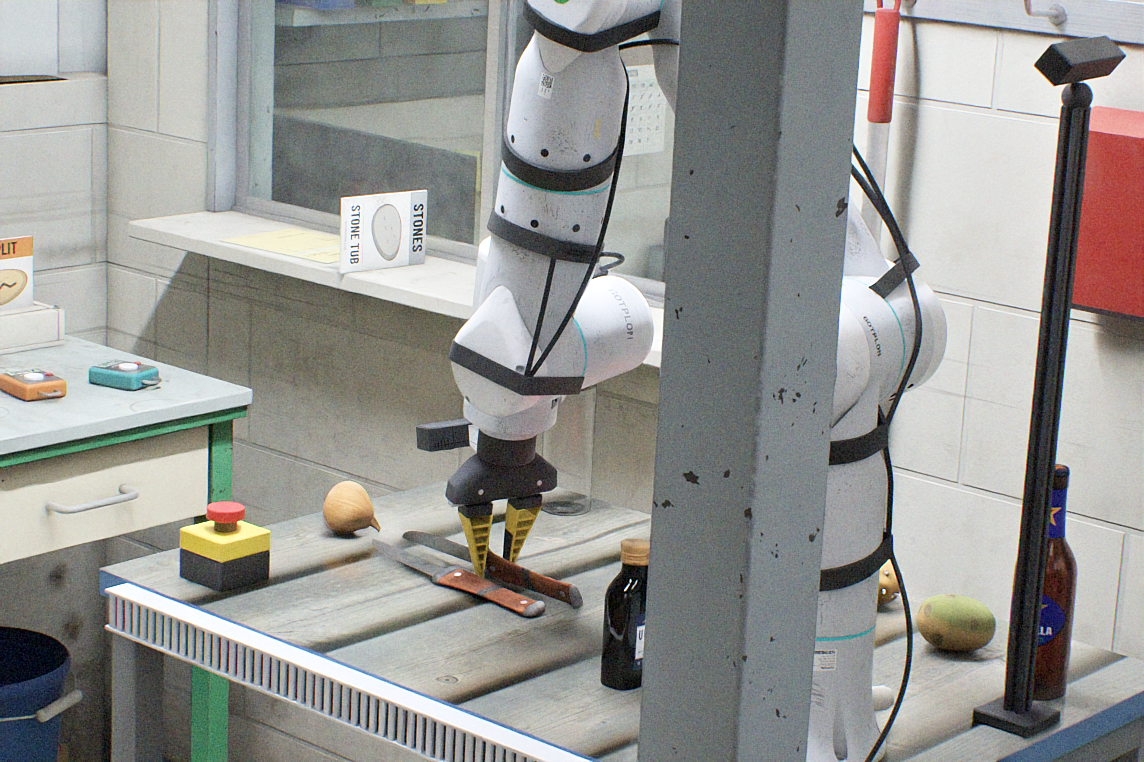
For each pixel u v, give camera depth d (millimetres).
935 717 2336
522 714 2291
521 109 2284
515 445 2575
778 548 1506
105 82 3932
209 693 3504
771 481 1486
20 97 3816
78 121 3907
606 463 3347
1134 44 2736
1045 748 2305
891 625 2585
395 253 3450
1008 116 2855
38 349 3587
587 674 2400
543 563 2728
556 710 2304
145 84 3872
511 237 2318
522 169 2292
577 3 2197
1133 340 2791
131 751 2664
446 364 3522
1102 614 2870
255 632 2478
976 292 2918
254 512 3851
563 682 2376
